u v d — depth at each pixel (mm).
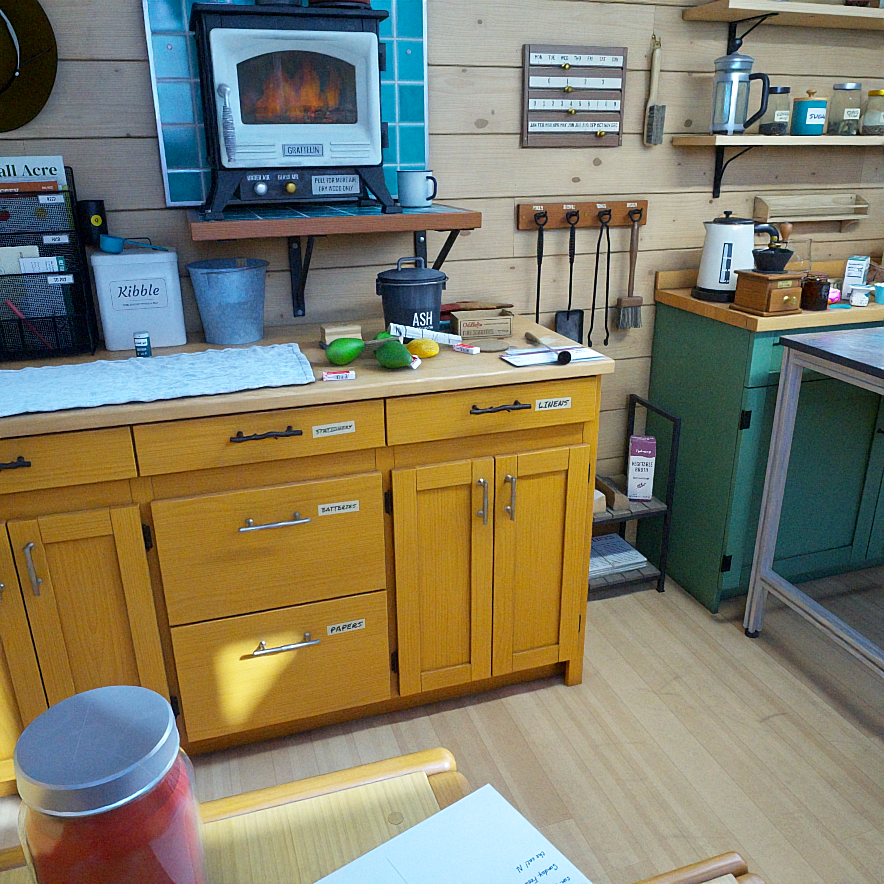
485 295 2242
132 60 1784
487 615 1842
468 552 1776
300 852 435
